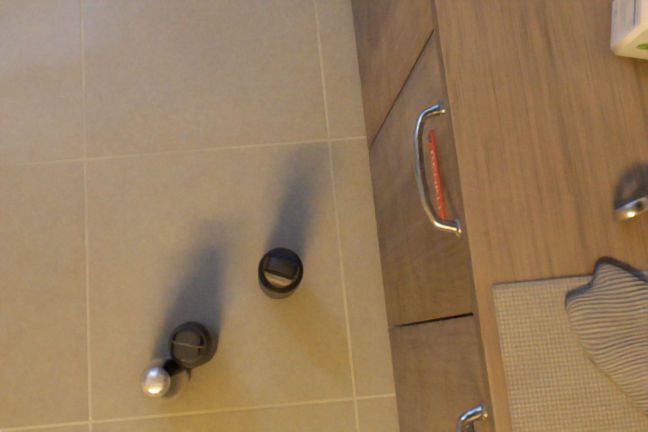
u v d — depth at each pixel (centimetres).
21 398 172.6
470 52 100.3
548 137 97.6
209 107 189.8
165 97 190.3
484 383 91.9
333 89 191.3
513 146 97.3
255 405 172.9
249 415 172.3
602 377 90.4
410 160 133.2
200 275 179.8
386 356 175.8
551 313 92.0
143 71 191.9
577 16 101.7
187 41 194.0
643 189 96.1
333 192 185.1
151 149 187.0
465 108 98.4
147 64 192.3
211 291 178.9
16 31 194.1
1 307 177.4
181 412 172.4
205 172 185.8
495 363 90.8
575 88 99.3
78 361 174.7
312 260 180.9
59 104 189.5
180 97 190.3
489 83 99.3
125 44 193.6
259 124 188.9
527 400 89.5
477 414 98.7
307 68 192.6
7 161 185.8
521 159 96.9
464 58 100.1
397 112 141.4
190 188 184.8
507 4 102.0
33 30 194.2
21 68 191.7
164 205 183.7
